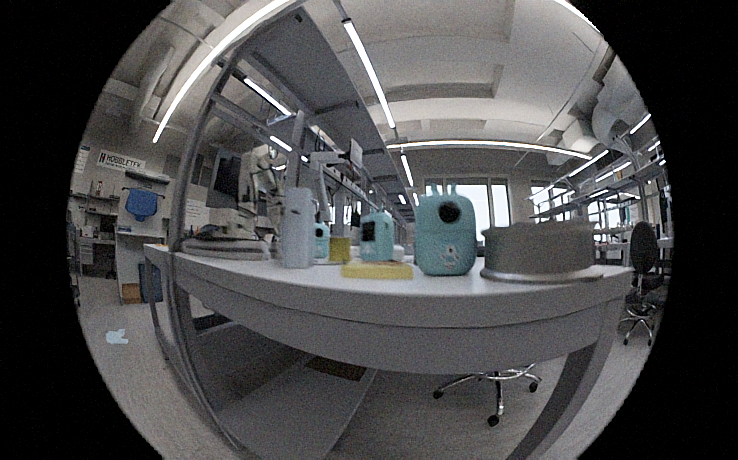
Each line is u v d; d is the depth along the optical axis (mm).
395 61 2174
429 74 2589
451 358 120
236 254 341
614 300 62
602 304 71
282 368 1018
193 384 314
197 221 3845
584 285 81
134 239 1147
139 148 1670
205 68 1443
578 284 85
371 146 1375
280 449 236
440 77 2617
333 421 404
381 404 757
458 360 118
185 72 1244
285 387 546
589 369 59
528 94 2092
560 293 91
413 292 132
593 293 76
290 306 159
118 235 839
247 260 342
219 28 826
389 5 1212
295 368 698
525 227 122
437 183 5747
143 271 1148
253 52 419
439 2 1016
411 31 1652
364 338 142
